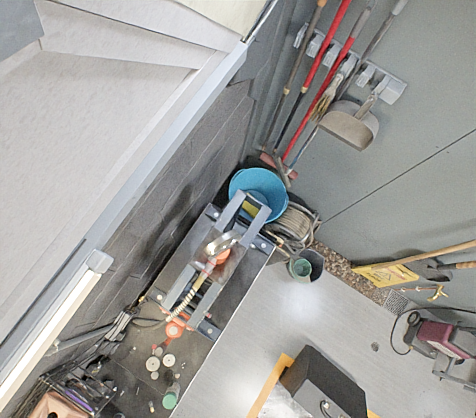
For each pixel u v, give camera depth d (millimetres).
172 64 639
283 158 2055
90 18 394
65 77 436
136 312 1759
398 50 1084
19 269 606
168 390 1598
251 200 1278
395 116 1327
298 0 1134
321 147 1807
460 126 1194
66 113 478
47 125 458
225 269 1179
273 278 3001
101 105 542
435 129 1268
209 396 2738
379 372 2894
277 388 2796
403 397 2864
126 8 428
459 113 1153
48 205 572
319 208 2497
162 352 1048
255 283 2978
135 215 998
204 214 1981
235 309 1872
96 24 408
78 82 463
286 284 2999
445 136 1270
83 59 446
